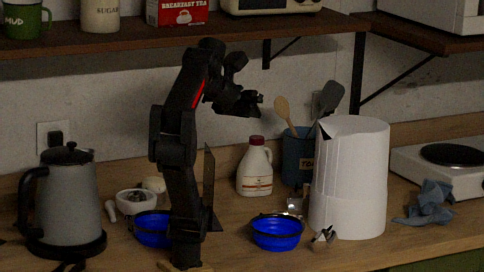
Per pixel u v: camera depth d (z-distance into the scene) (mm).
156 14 2516
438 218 2649
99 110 2678
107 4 2420
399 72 3124
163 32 2482
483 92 3313
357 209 2522
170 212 2310
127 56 2674
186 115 2051
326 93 2880
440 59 3188
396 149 2974
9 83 2540
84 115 2662
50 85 2594
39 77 2574
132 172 2755
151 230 2416
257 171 2760
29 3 2393
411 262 2549
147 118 2752
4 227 2517
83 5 2432
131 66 2687
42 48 2288
